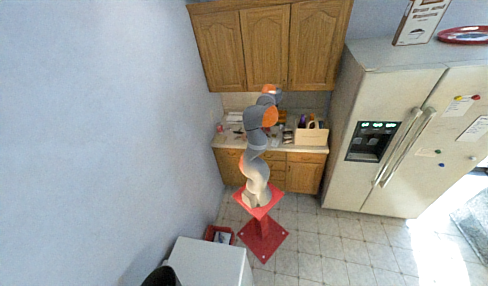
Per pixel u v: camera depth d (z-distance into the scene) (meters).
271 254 2.008
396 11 1.530
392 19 1.565
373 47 1.451
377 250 1.935
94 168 0.859
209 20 1.552
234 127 2.291
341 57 1.700
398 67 1.142
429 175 1.582
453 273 1.764
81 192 0.812
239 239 2.176
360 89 1.231
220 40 1.641
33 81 0.656
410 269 1.804
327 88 1.723
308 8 1.364
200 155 1.917
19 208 0.641
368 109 1.307
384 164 1.543
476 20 1.494
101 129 0.881
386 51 1.358
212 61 1.784
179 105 1.503
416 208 1.887
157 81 1.238
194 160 1.795
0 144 0.595
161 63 1.268
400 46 1.389
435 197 1.734
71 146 0.766
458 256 1.849
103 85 0.882
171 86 1.388
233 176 2.453
